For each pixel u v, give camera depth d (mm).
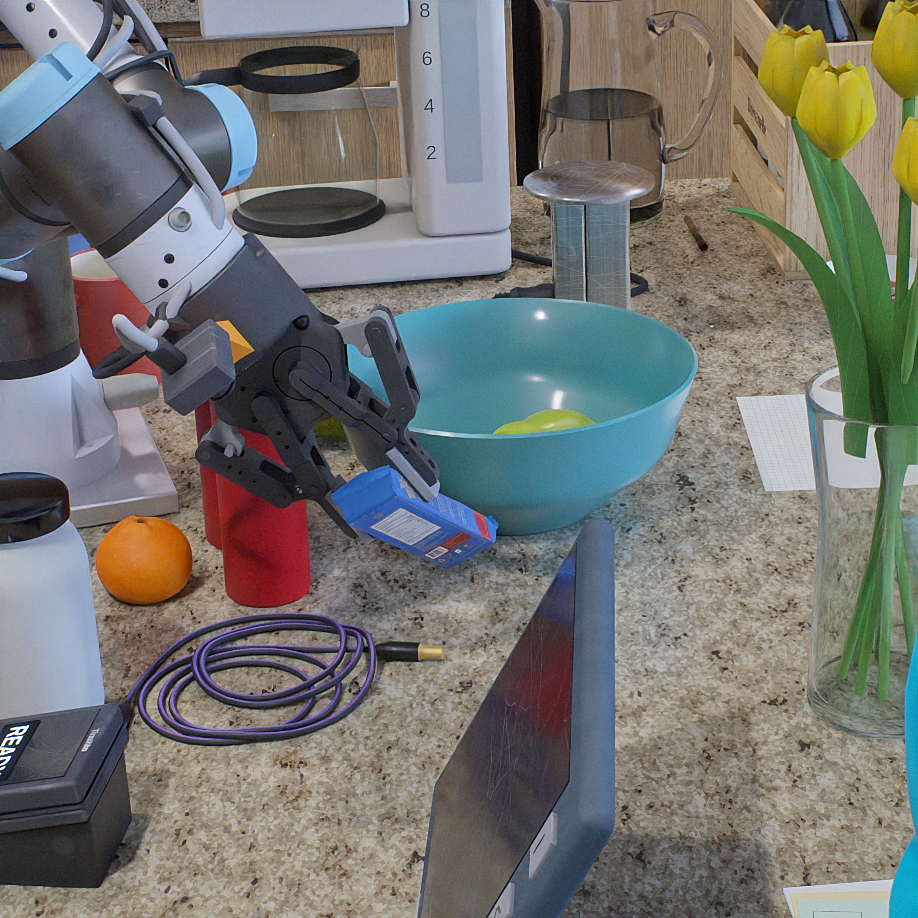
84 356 1581
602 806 877
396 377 1205
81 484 1558
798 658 1334
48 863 1144
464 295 1928
